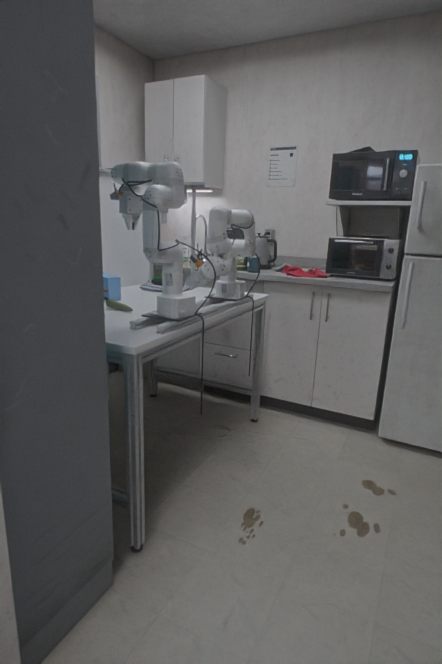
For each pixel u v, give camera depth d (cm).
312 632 126.1
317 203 292.3
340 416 262.1
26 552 104.4
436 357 215.7
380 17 248.9
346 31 262.2
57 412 106.9
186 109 287.4
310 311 244.7
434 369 217.3
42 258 95.9
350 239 243.4
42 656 114.9
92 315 113.1
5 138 83.8
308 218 297.4
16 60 83.5
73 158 99.7
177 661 116.4
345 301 238.3
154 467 208.4
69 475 114.1
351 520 175.0
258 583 142.8
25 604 106.6
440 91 246.5
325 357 250.8
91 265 110.0
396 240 232.4
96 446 122.4
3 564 94.9
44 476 106.1
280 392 269.6
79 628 124.9
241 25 264.8
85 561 125.5
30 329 95.8
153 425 251.5
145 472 203.9
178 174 150.1
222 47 298.6
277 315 259.3
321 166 285.9
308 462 217.5
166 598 135.9
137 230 257.3
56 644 119.3
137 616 129.3
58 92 93.3
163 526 168.1
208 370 291.8
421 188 197.8
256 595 138.1
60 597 117.9
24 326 94.2
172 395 296.3
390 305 234.4
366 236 244.4
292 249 307.4
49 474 107.5
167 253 151.9
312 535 166.0
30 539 104.9
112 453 219.6
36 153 90.6
